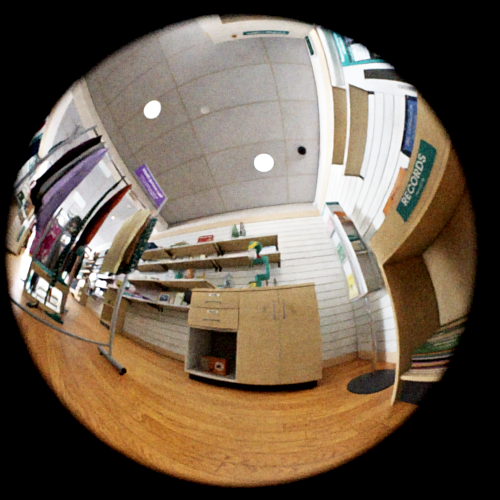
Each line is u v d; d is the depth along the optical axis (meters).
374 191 0.698
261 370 0.700
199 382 0.726
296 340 0.773
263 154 1.645
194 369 0.837
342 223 0.880
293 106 0.996
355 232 0.831
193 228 2.566
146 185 1.114
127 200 2.376
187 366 0.812
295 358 0.698
